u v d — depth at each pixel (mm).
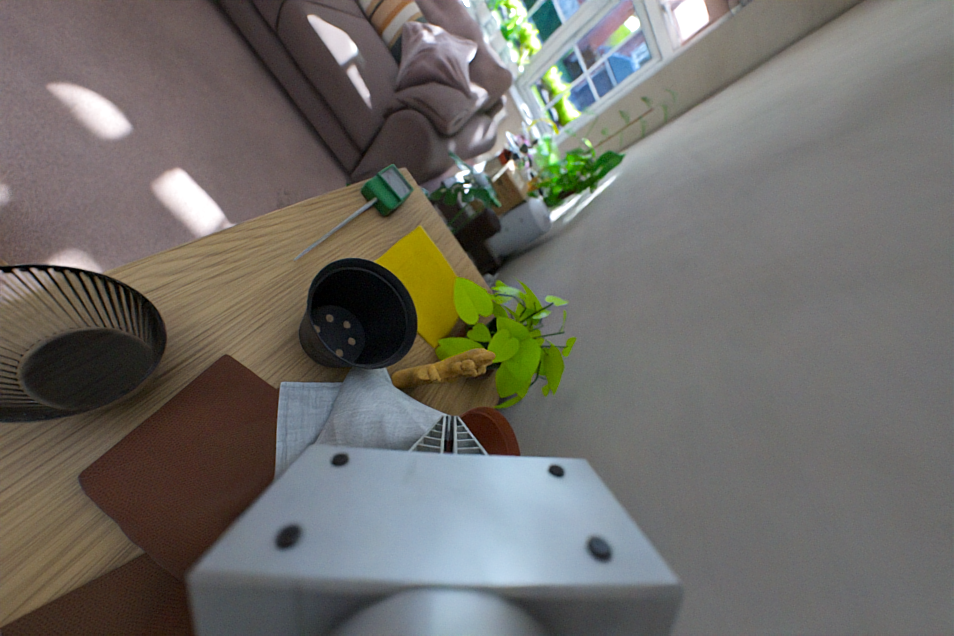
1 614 132
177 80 956
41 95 702
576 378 452
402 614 50
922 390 197
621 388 380
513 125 2251
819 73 848
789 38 1428
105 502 159
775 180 535
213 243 248
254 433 231
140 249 779
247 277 261
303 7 1008
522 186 1229
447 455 104
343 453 96
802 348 273
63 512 154
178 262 225
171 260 222
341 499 77
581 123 2176
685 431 284
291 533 63
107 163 769
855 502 177
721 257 459
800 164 524
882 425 197
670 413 309
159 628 162
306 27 1020
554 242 1179
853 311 268
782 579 172
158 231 819
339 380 302
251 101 1144
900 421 192
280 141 1197
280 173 1160
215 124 1016
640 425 321
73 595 148
